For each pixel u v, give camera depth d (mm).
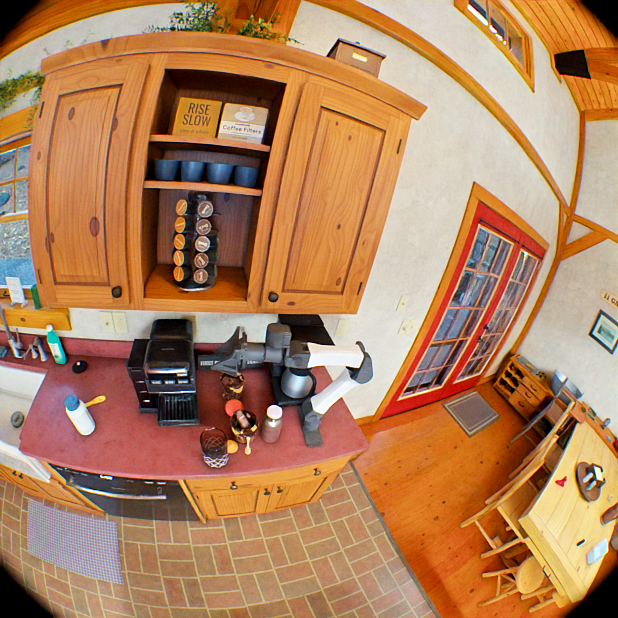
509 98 951
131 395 849
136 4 255
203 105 534
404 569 890
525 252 1798
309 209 682
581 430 1150
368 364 787
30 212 372
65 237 455
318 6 517
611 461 679
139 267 607
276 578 814
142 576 544
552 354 2269
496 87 892
